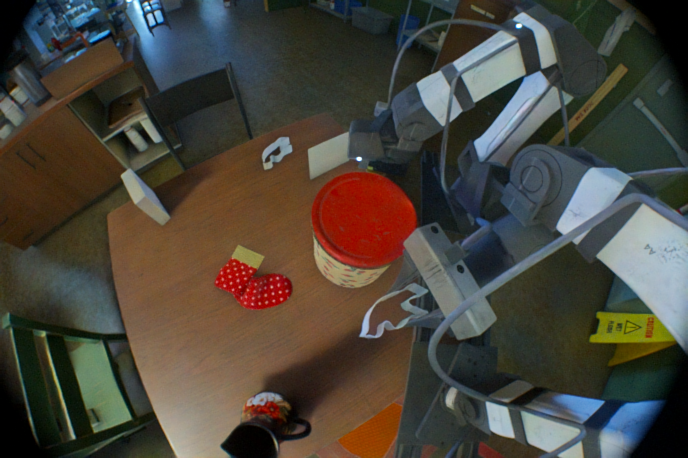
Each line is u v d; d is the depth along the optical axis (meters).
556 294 1.227
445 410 0.308
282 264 0.476
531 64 0.190
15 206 0.755
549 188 0.134
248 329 0.411
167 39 2.703
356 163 0.612
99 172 1.126
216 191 0.545
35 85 0.569
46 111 0.633
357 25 2.868
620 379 0.827
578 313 1.164
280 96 1.899
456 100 0.265
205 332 0.398
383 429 0.548
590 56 0.147
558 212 0.132
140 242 0.467
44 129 0.690
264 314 0.427
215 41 2.541
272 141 0.632
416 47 2.715
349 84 2.053
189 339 0.388
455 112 0.281
